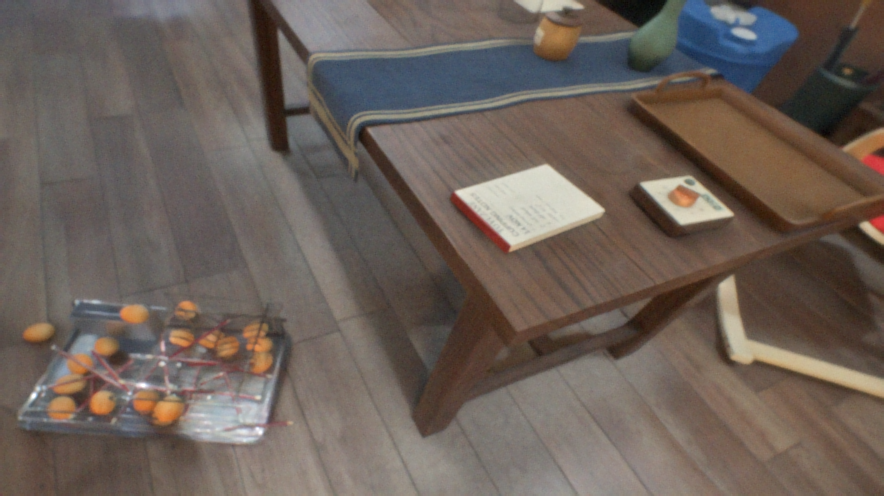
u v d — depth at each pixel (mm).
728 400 1259
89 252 1306
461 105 729
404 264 1428
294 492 974
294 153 1715
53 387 1010
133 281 1262
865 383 1299
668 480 1094
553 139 701
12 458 949
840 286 1623
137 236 1365
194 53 2091
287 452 1024
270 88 1500
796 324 1476
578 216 569
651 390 1248
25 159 1514
